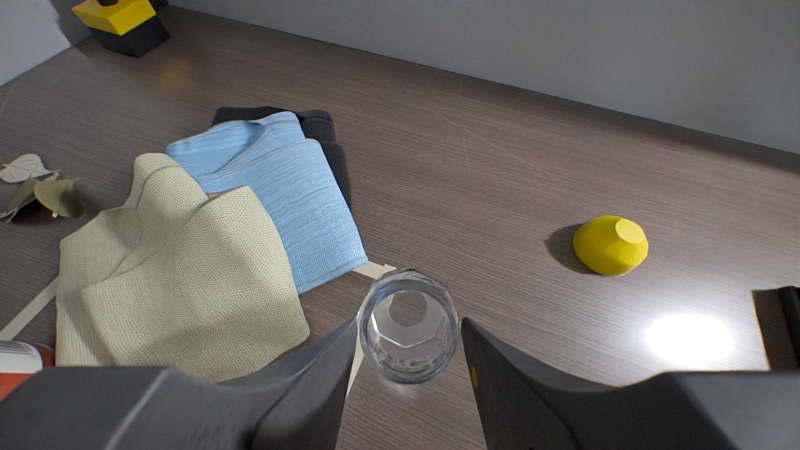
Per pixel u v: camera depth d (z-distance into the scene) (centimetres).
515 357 8.8
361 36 42.3
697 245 27.8
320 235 23.7
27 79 39.4
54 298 24.4
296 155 25.1
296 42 44.9
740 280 26.1
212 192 24.4
